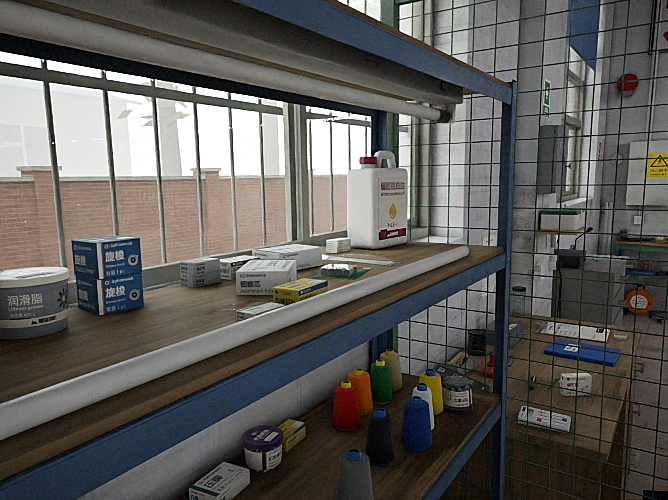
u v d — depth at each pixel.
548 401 1.788
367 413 1.328
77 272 0.767
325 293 0.746
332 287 0.904
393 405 1.371
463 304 2.338
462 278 1.089
